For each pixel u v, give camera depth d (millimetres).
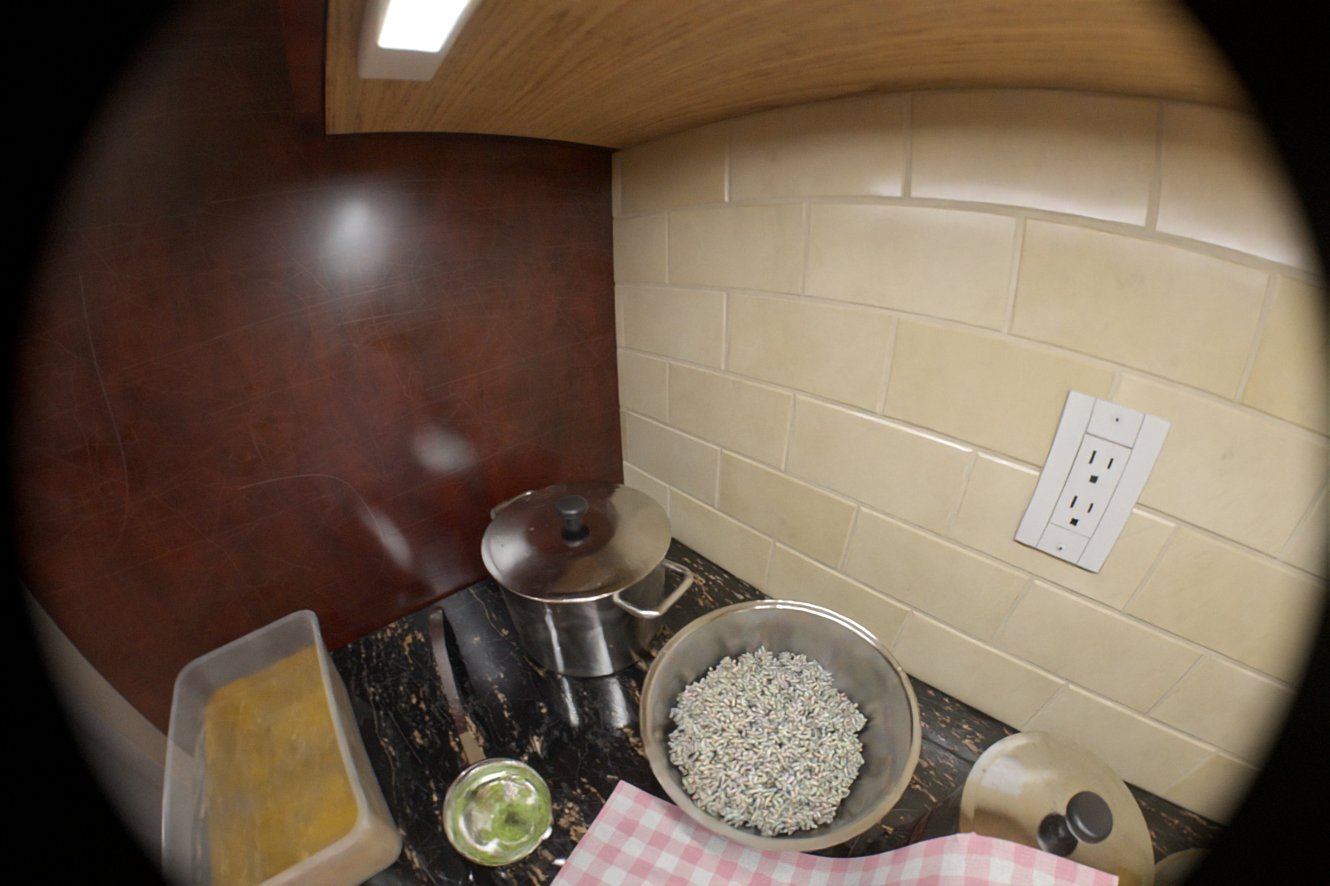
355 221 255
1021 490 222
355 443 313
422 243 305
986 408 229
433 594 414
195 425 199
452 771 242
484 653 359
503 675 338
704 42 166
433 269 321
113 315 130
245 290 207
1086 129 126
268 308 225
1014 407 214
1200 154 84
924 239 225
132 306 141
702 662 317
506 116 256
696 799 213
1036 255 176
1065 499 195
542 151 350
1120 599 175
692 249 373
